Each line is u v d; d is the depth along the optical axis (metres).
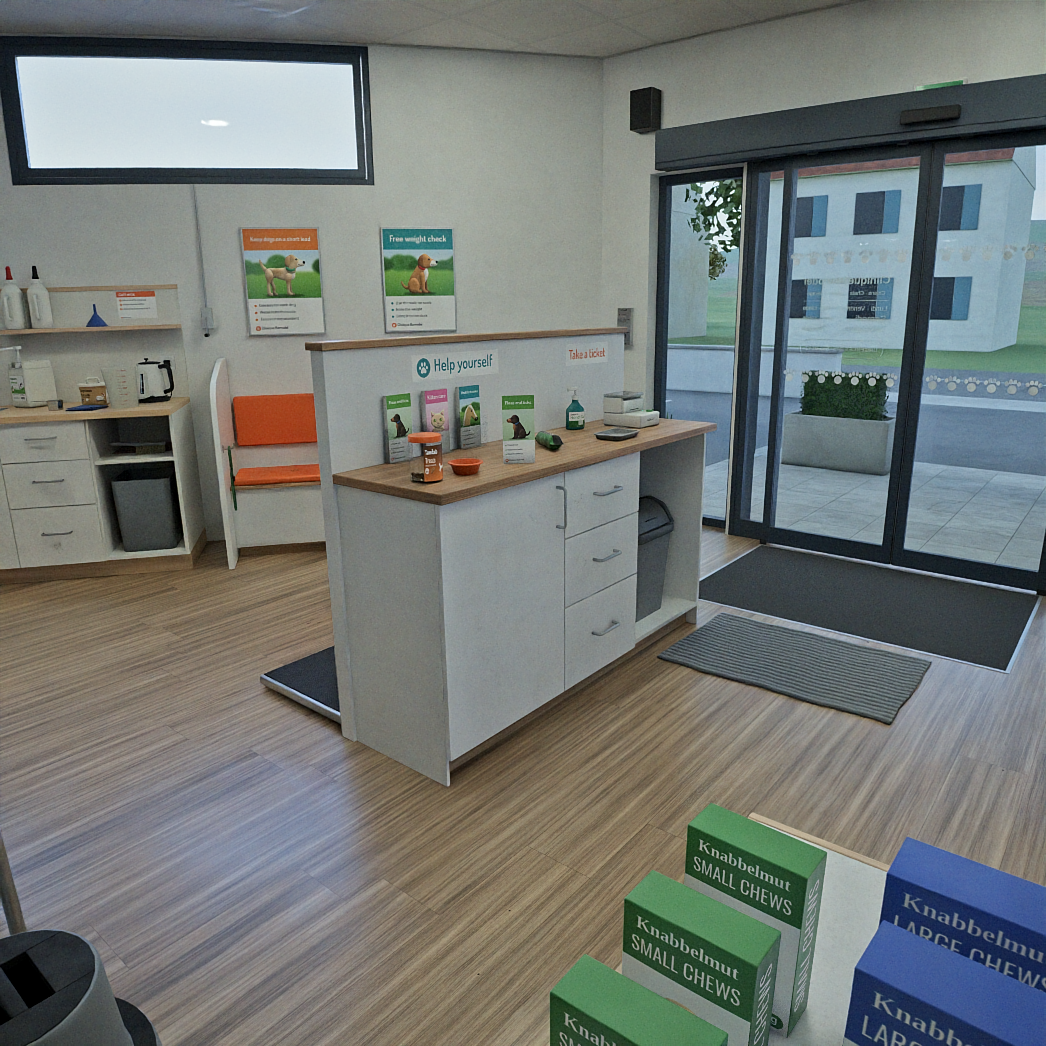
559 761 2.440
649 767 2.400
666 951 0.577
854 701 2.762
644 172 4.672
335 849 2.044
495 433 2.865
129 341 4.441
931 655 3.123
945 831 2.066
